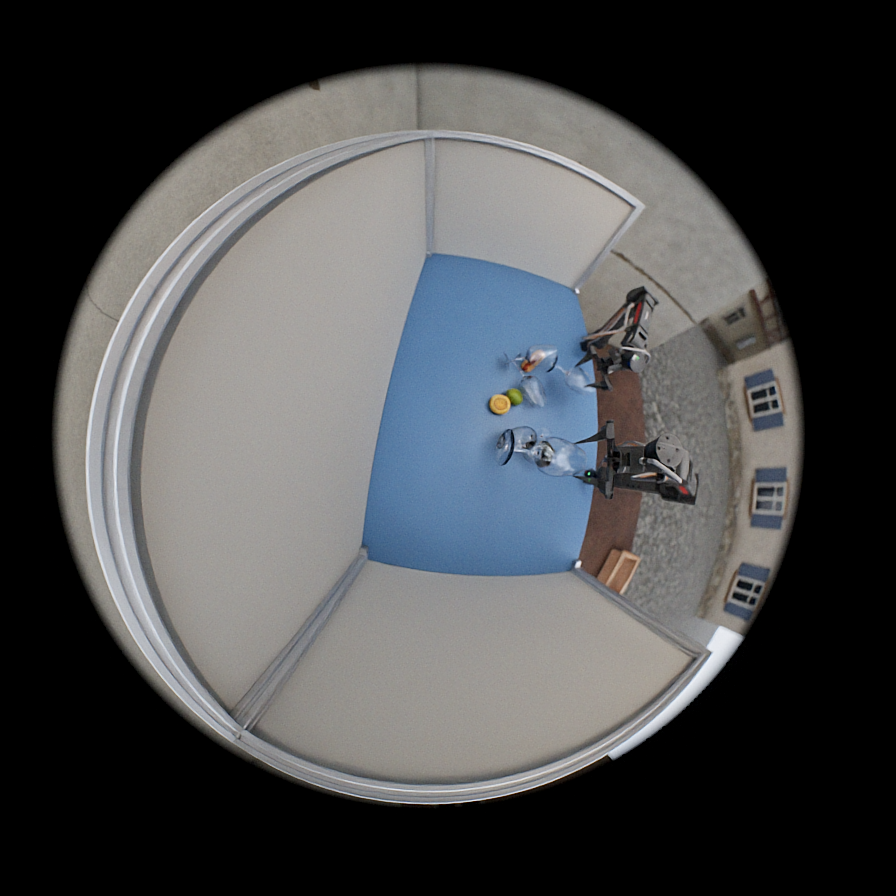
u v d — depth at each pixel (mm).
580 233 436
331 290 230
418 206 426
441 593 479
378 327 466
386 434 669
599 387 490
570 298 767
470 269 779
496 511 633
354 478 499
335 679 142
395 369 700
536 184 295
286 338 179
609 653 148
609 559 1319
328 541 363
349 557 500
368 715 88
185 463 81
